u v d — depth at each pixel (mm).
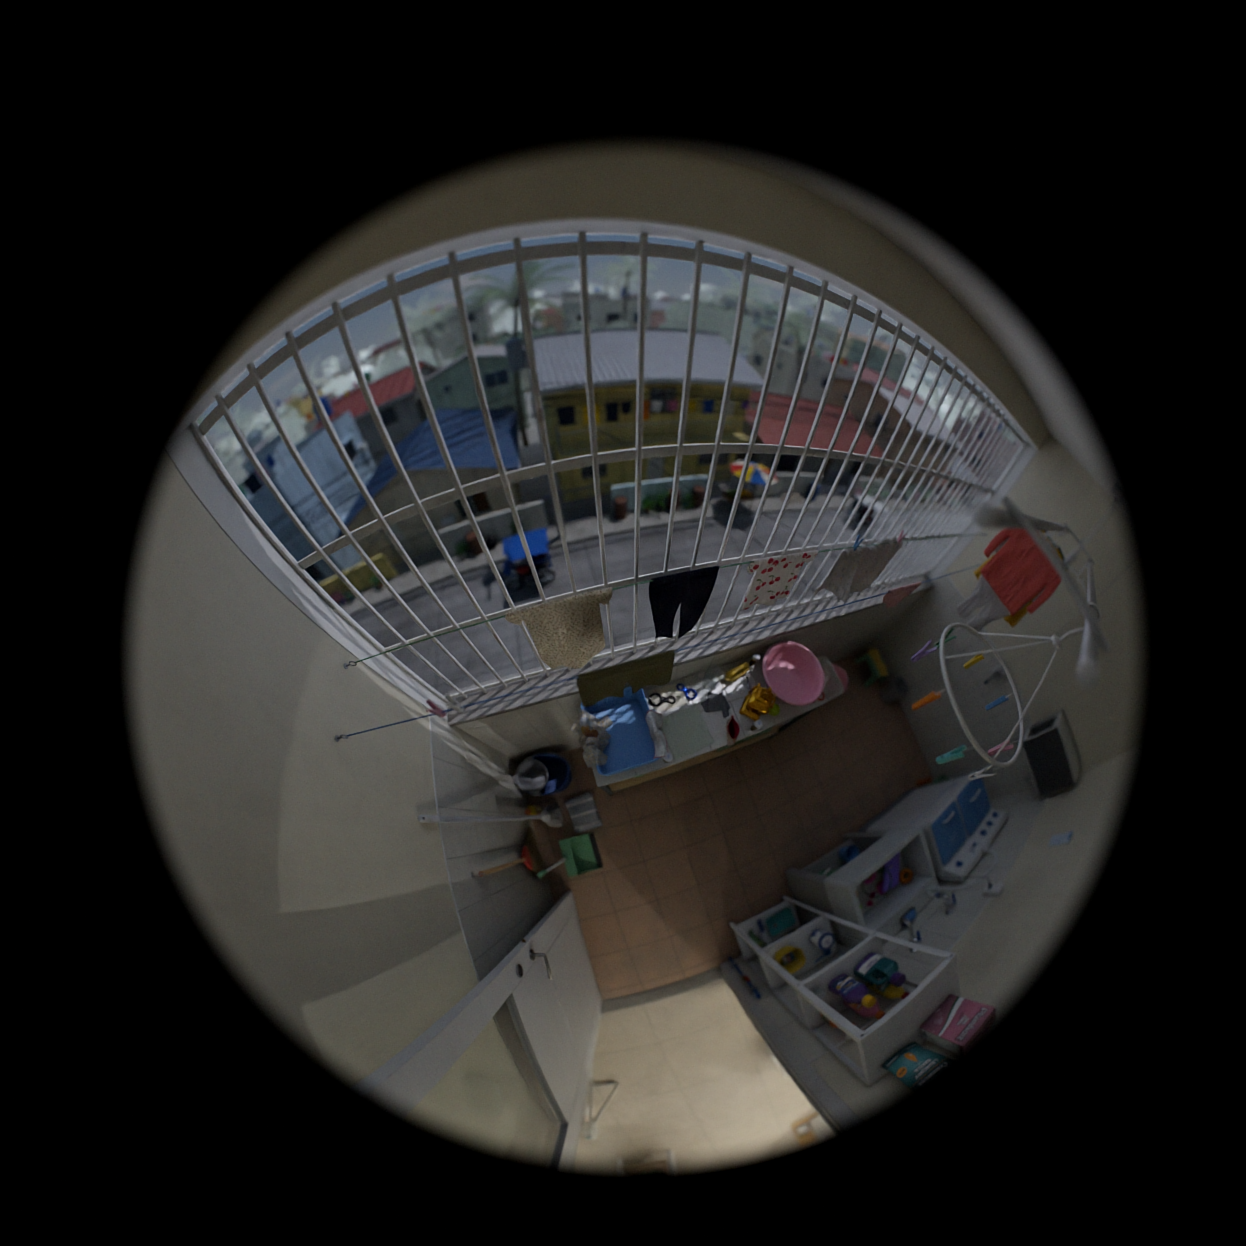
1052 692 849
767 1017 768
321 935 251
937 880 1063
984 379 331
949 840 1082
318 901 294
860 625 1946
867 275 196
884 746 2197
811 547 1129
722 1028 1154
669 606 931
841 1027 392
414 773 866
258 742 305
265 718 338
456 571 726
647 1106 729
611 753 1425
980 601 823
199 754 158
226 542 245
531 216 124
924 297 191
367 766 642
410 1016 298
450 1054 230
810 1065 380
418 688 1061
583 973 1242
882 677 2379
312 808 397
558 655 964
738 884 1747
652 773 1962
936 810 1268
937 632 1849
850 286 240
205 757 170
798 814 1974
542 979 798
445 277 194
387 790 694
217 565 228
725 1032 1132
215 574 225
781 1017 736
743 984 1123
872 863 1148
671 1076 919
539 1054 465
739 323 375
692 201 126
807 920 1466
